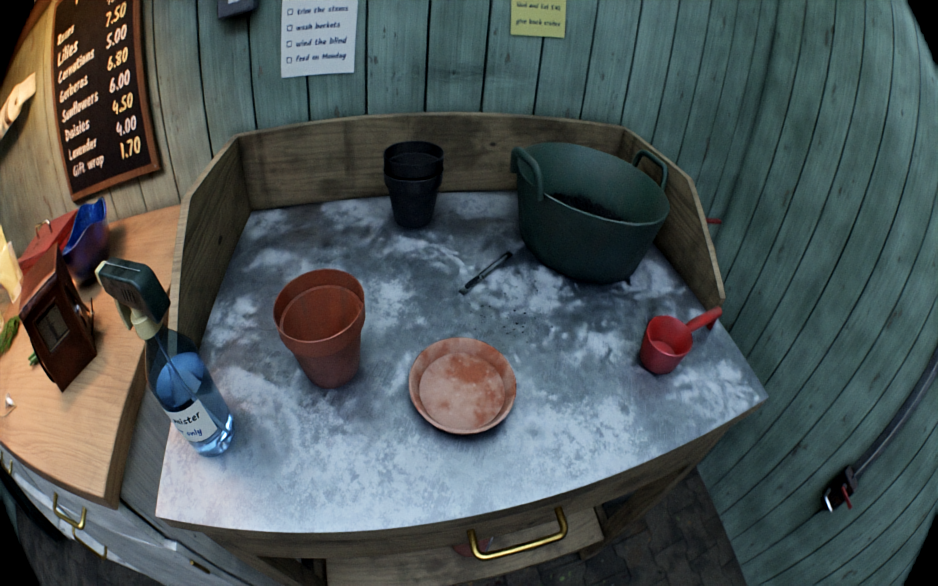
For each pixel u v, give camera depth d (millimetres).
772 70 723
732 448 1034
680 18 644
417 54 622
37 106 274
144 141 511
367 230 666
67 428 229
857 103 441
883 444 380
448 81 669
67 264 325
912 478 232
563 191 779
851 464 506
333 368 393
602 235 534
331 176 703
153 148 530
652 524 1081
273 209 703
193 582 486
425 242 653
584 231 540
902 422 331
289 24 515
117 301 219
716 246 1125
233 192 587
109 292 205
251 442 351
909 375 335
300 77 585
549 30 637
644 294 605
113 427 266
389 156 654
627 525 781
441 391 431
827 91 539
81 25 261
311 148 656
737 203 999
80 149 428
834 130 553
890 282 423
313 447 364
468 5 582
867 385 494
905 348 361
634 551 1012
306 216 689
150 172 557
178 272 387
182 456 312
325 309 451
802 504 667
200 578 449
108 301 404
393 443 382
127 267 203
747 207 956
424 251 634
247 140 603
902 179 338
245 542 336
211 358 422
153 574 485
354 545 373
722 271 1105
